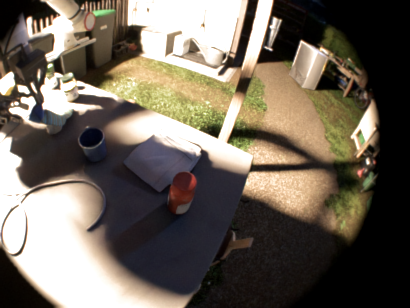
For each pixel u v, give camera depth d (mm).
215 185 405
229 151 474
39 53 256
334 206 1265
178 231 330
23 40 237
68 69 1922
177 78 2352
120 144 455
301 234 1107
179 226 337
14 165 362
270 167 1541
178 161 408
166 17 2706
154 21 2854
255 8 4893
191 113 1902
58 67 1868
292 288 796
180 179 293
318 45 4342
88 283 231
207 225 343
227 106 2056
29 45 265
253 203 1298
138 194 374
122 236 310
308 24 4304
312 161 1640
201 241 320
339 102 2951
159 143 435
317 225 1147
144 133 487
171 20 2714
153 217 345
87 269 251
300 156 1669
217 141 493
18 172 352
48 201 326
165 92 2099
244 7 2017
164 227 333
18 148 400
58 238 278
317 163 1628
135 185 387
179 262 289
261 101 2238
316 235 1084
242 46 3801
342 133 2093
